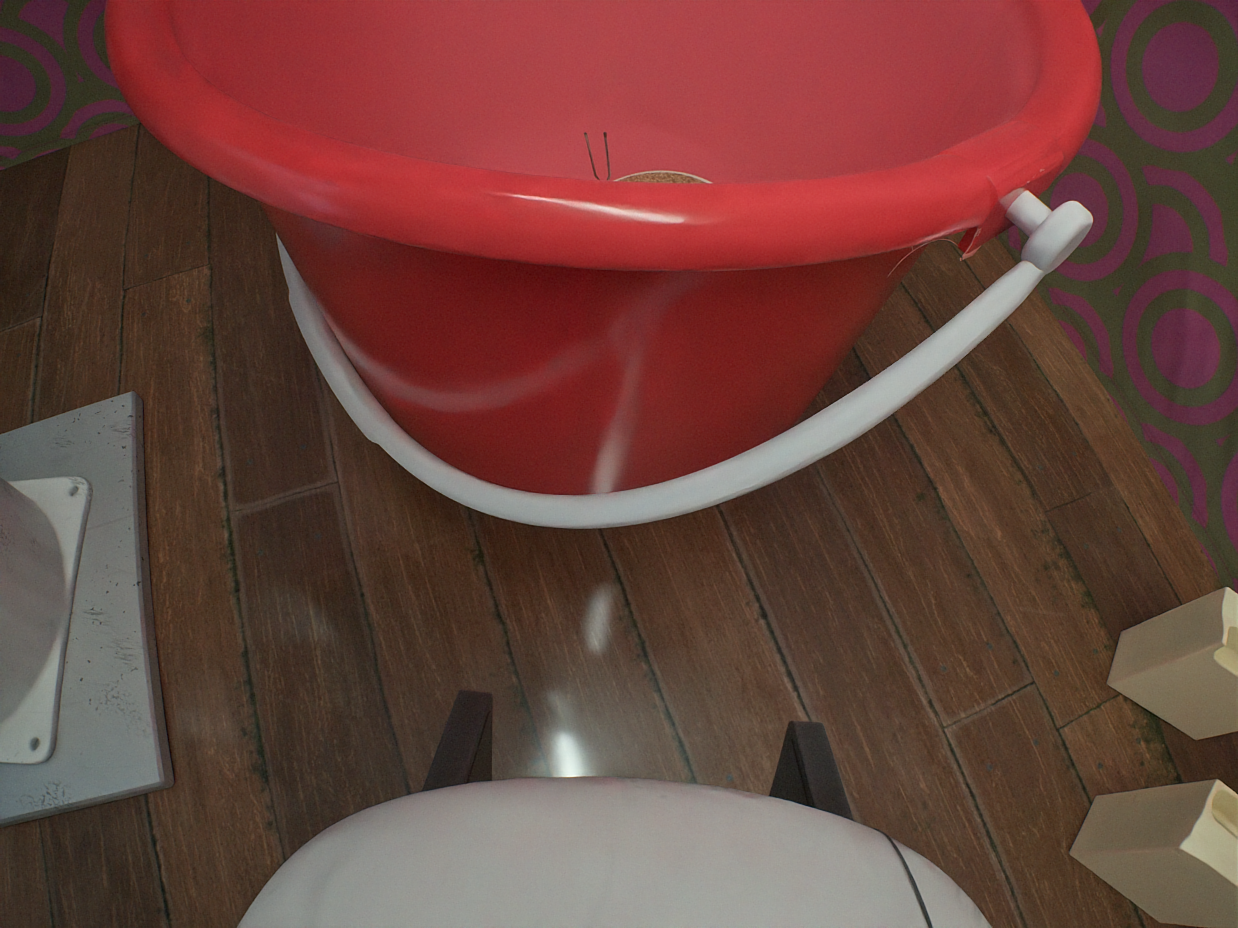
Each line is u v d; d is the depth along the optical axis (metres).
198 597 0.285
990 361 0.376
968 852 0.260
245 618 0.283
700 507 0.175
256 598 0.288
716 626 0.298
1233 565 0.315
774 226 0.111
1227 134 0.258
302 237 0.164
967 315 0.136
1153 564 0.326
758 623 0.300
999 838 0.263
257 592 0.289
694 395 0.194
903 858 0.054
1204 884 0.204
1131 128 0.306
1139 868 0.228
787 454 0.160
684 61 0.326
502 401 0.197
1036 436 0.356
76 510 0.280
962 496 0.336
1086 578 0.320
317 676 0.275
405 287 0.157
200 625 0.280
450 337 0.172
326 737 0.265
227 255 0.372
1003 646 0.302
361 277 0.163
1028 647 0.303
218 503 0.305
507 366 0.178
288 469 0.316
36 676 0.243
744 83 0.320
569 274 0.140
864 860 0.052
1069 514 0.336
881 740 0.280
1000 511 0.334
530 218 0.108
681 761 0.272
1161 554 0.329
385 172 0.108
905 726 0.284
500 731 0.272
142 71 0.120
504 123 0.350
